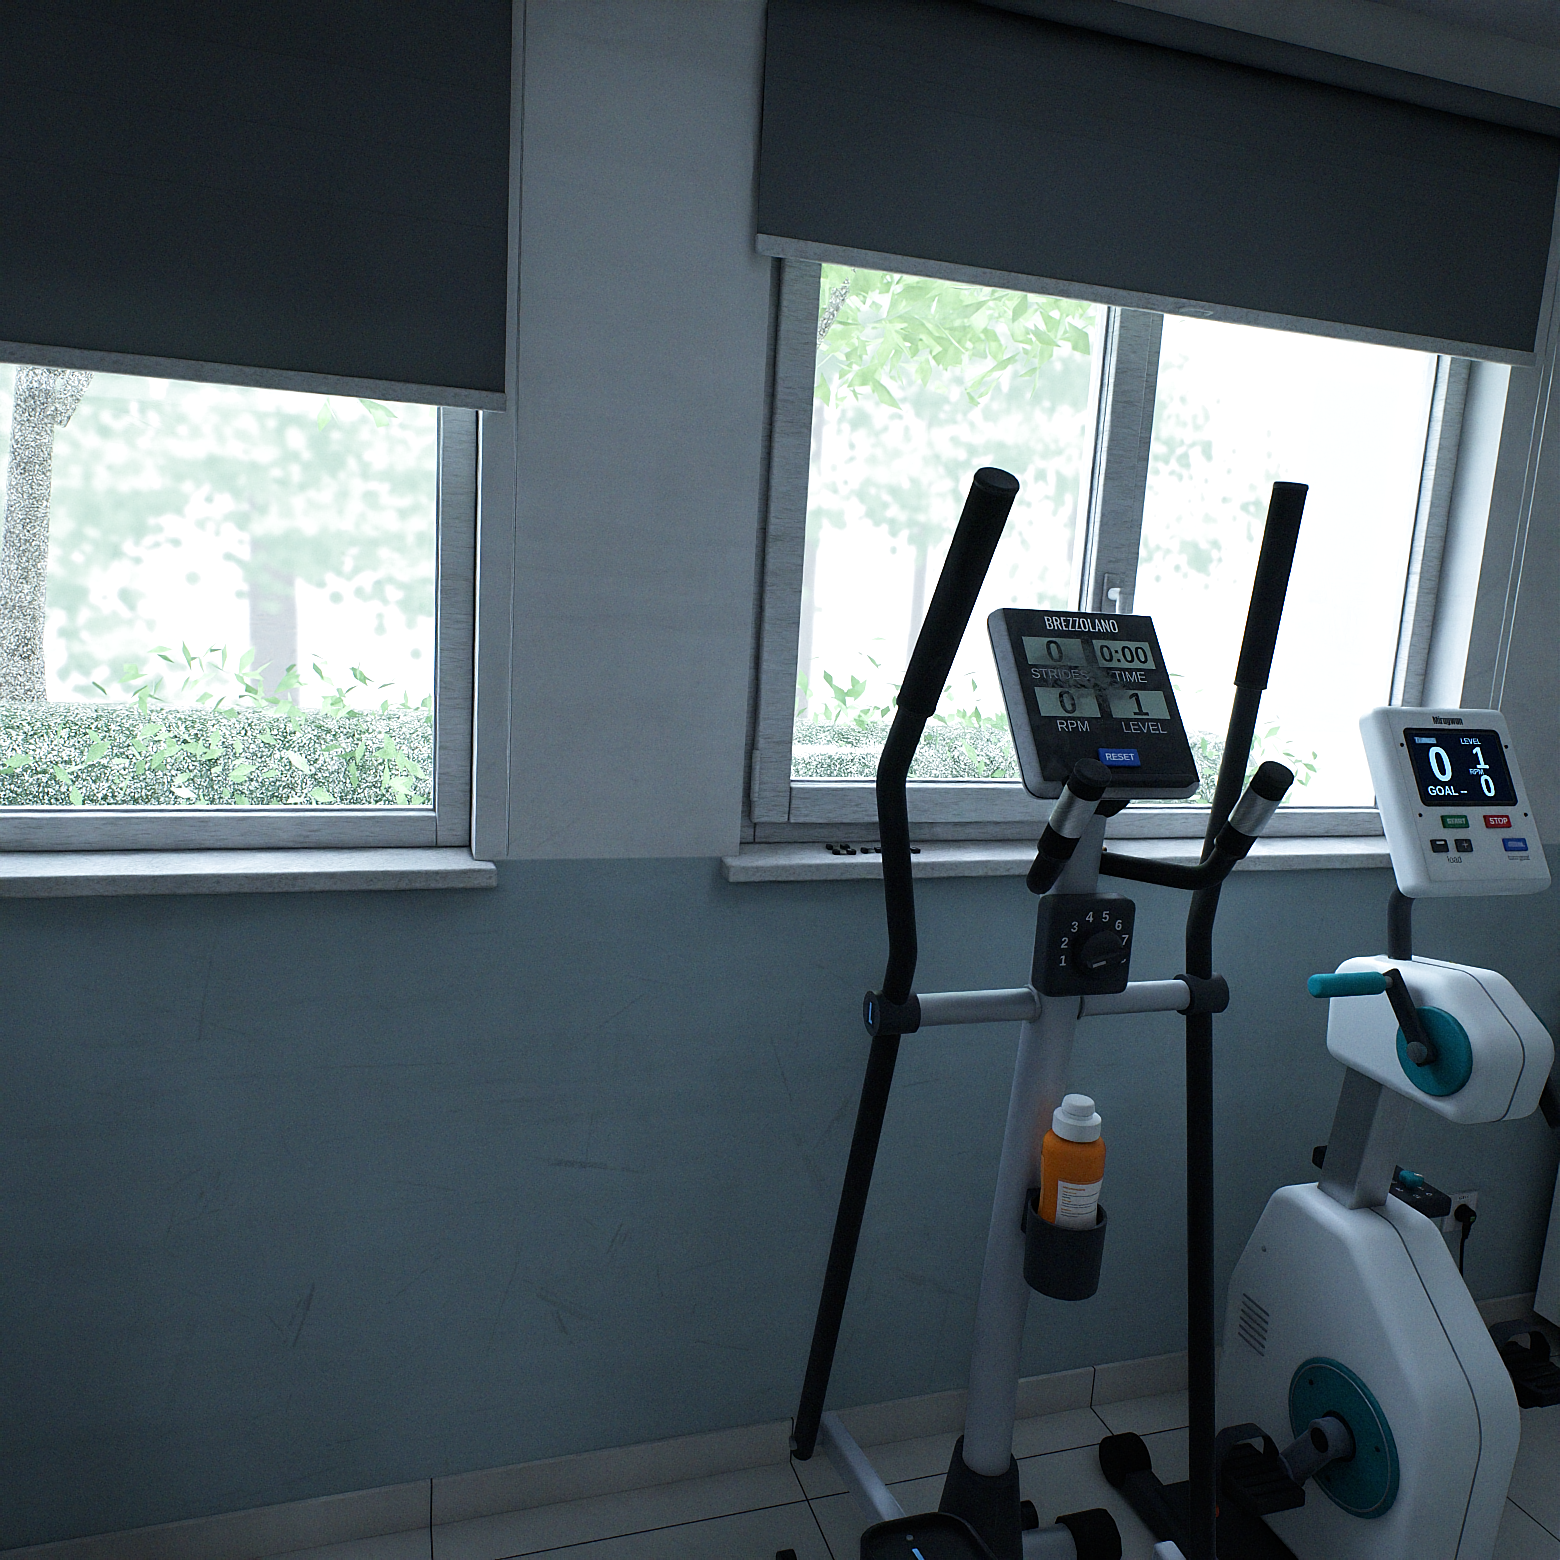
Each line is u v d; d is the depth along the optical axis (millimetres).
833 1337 1573
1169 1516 1933
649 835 1811
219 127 1470
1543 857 1655
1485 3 1923
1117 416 1999
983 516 1033
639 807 1799
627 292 1665
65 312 1453
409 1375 1843
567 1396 1932
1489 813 1651
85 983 1606
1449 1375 1643
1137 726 1352
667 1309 1960
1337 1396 1749
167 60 1443
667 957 1854
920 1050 2022
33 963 1583
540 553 1690
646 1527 1912
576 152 1614
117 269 1462
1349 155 1959
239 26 1460
